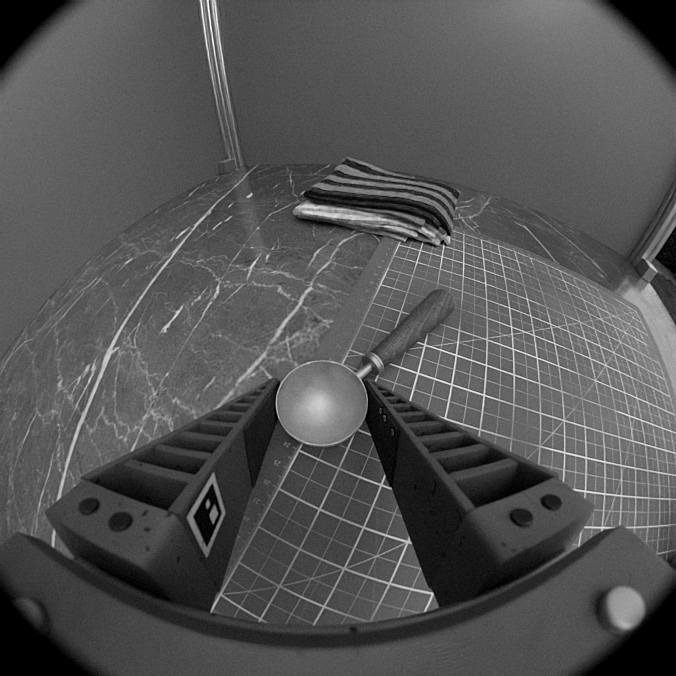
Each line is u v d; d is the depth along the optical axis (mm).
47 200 188
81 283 262
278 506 103
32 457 90
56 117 123
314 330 181
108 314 205
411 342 146
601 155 206
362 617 63
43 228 201
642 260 244
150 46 178
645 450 80
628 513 57
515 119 265
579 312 182
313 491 108
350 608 66
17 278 176
